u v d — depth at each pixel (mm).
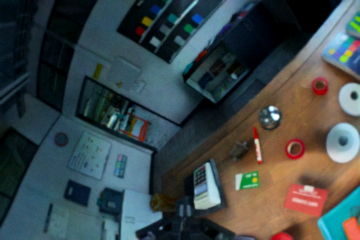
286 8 1197
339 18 247
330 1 510
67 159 1824
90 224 1387
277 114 387
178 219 164
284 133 371
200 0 1446
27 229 571
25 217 648
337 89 256
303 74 378
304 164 281
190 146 2363
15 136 1540
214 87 2385
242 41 1596
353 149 166
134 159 2942
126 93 2235
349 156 172
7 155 1253
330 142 229
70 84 1894
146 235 125
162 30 1661
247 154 451
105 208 1536
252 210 334
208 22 1679
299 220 214
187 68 1935
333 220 140
